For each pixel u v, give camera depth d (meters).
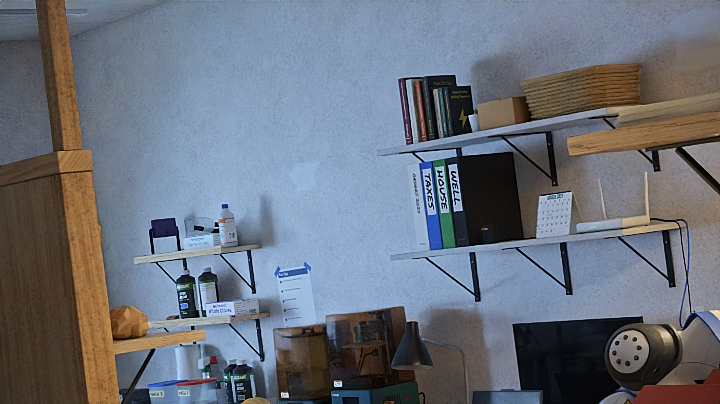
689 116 1.481
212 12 6.797
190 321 6.751
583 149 1.581
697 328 2.512
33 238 2.897
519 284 5.563
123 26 7.322
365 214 6.153
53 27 2.823
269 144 6.573
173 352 7.233
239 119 6.715
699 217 4.957
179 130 7.055
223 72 6.774
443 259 5.843
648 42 5.052
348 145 6.196
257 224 6.679
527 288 5.536
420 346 5.369
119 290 7.537
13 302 2.973
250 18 6.602
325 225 6.341
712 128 1.462
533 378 5.298
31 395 2.949
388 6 5.958
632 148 1.599
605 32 5.181
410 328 5.400
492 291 5.666
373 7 6.022
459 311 5.802
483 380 5.737
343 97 6.195
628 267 5.188
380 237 6.097
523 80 5.471
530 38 5.431
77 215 2.817
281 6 6.440
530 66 5.442
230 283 6.858
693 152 4.955
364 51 6.081
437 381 5.921
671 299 5.066
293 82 6.421
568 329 5.163
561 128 5.312
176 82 7.043
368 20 6.049
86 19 7.250
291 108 6.445
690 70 4.936
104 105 7.505
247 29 6.623
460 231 5.354
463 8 5.662
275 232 6.590
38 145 7.620
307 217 6.423
